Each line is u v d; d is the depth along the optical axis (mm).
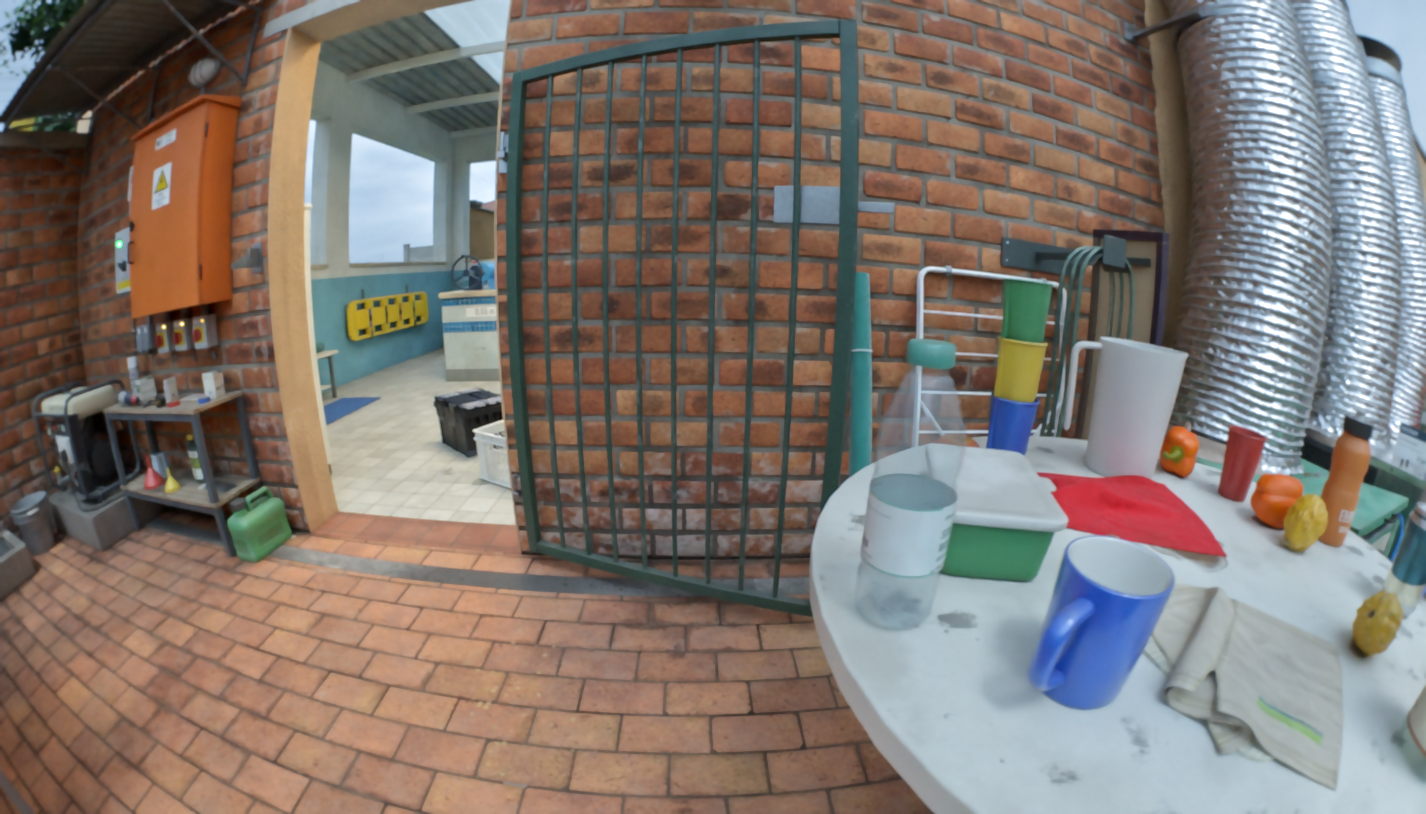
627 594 1578
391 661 1140
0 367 708
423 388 4292
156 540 1365
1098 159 1474
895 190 1497
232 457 1618
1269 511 420
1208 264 1217
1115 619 230
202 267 1240
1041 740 235
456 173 6527
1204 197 1214
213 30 1074
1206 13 899
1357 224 896
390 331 5206
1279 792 121
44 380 1069
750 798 866
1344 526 329
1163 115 1402
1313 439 1193
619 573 1575
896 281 1578
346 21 1284
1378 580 242
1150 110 1409
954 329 1631
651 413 1656
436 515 1999
